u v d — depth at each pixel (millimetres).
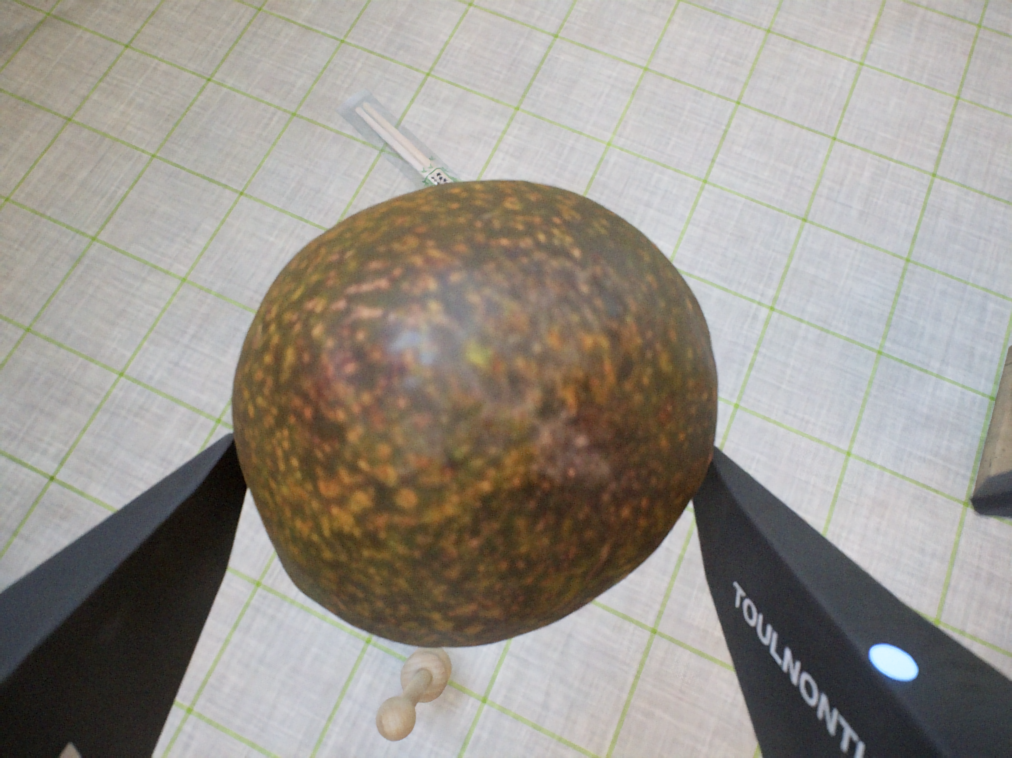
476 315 69
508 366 68
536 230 78
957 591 307
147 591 80
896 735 61
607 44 401
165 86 391
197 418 331
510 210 80
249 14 407
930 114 386
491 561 73
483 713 291
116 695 76
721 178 373
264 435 79
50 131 382
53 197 369
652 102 388
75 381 336
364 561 75
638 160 376
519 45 401
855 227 364
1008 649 299
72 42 401
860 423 331
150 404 333
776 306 350
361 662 297
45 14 407
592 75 394
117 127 382
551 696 293
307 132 382
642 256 82
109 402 333
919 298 351
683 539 314
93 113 385
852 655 67
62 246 359
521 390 69
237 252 358
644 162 376
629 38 402
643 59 398
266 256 358
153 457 325
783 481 322
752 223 364
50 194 369
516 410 68
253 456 83
